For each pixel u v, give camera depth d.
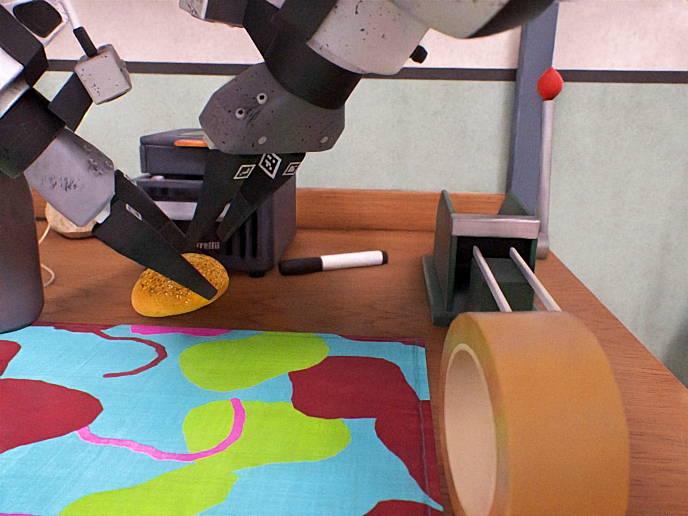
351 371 0.459
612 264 0.949
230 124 0.349
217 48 0.904
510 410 0.234
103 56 0.371
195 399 0.414
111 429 0.377
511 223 0.529
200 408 0.403
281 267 0.685
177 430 0.377
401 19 0.313
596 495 0.234
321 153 0.935
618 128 0.894
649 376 0.465
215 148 0.367
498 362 0.245
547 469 0.231
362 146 0.927
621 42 0.863
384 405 0.411
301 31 0.314
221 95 0.354
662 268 0.945
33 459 0.346
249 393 0.424
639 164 0.905
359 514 0.306
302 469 0.341
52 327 0.530
